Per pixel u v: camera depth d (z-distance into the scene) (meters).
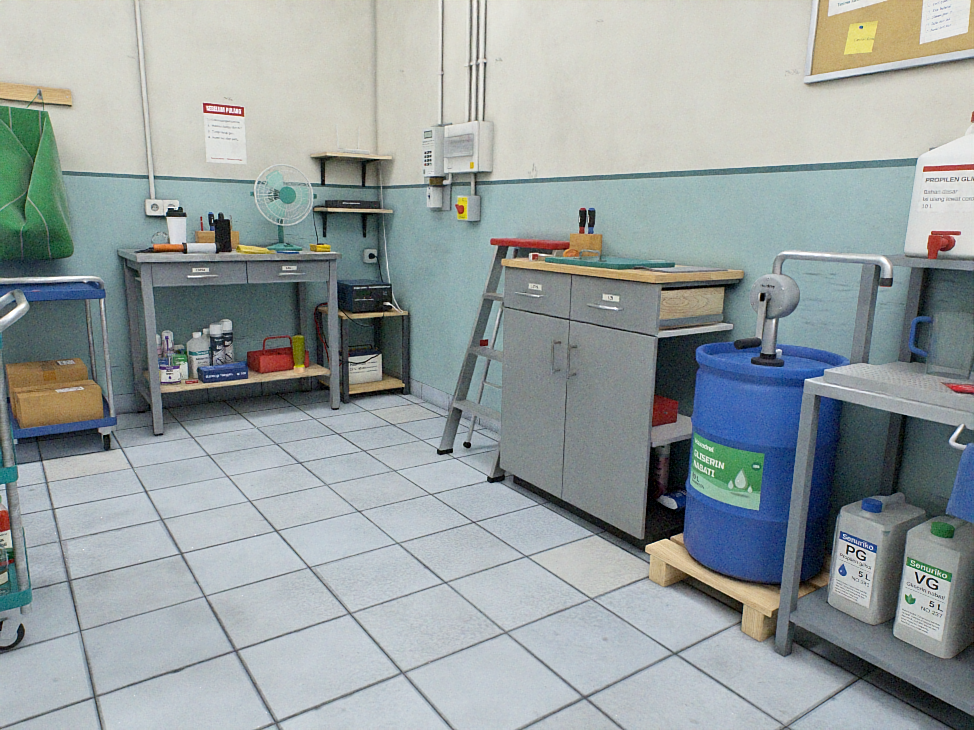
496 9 3.180
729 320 2.329
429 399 4.047
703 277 2.153
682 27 2.369
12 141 3.160
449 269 3.728
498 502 2.657
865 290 1.689
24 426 2.947
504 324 2.691
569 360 2.350
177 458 3.061
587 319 2.308
